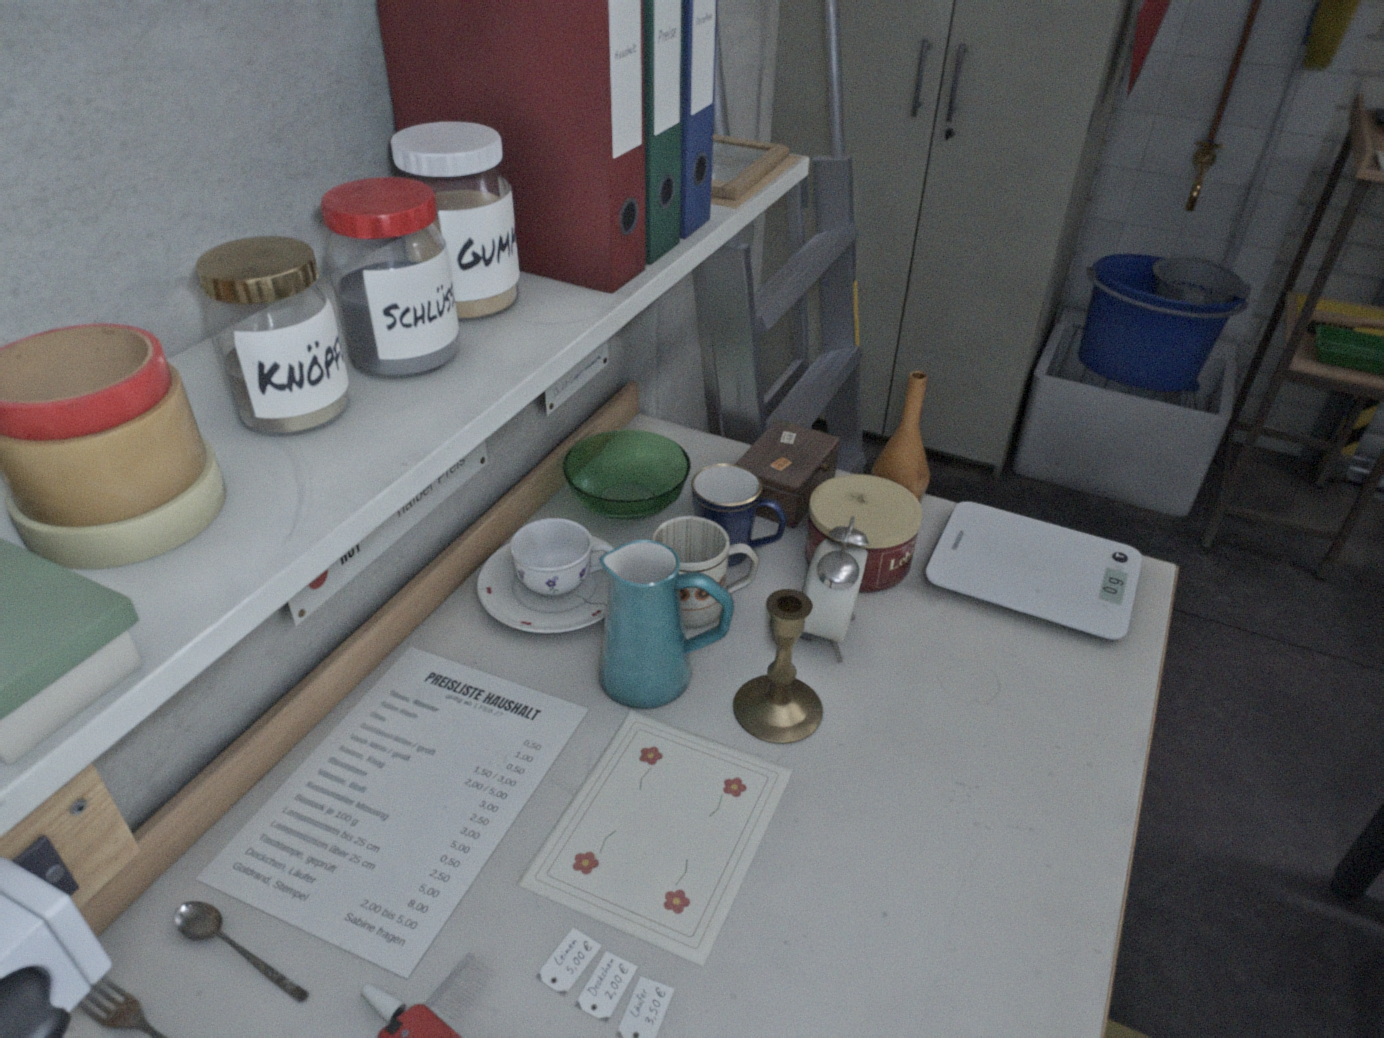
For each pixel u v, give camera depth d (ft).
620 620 3.046
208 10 2.177
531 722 3.151
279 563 1.729
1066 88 7.319
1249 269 9.107
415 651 3.386
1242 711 7.188
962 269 8.413
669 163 2.681
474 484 3.688
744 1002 2.463
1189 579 8.337
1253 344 9.469
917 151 8.042
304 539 1.783
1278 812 6.501
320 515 1.839
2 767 1.377
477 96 2.465
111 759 2.530
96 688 1.466
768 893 2.699
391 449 2.015
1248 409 9.812
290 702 2.986
